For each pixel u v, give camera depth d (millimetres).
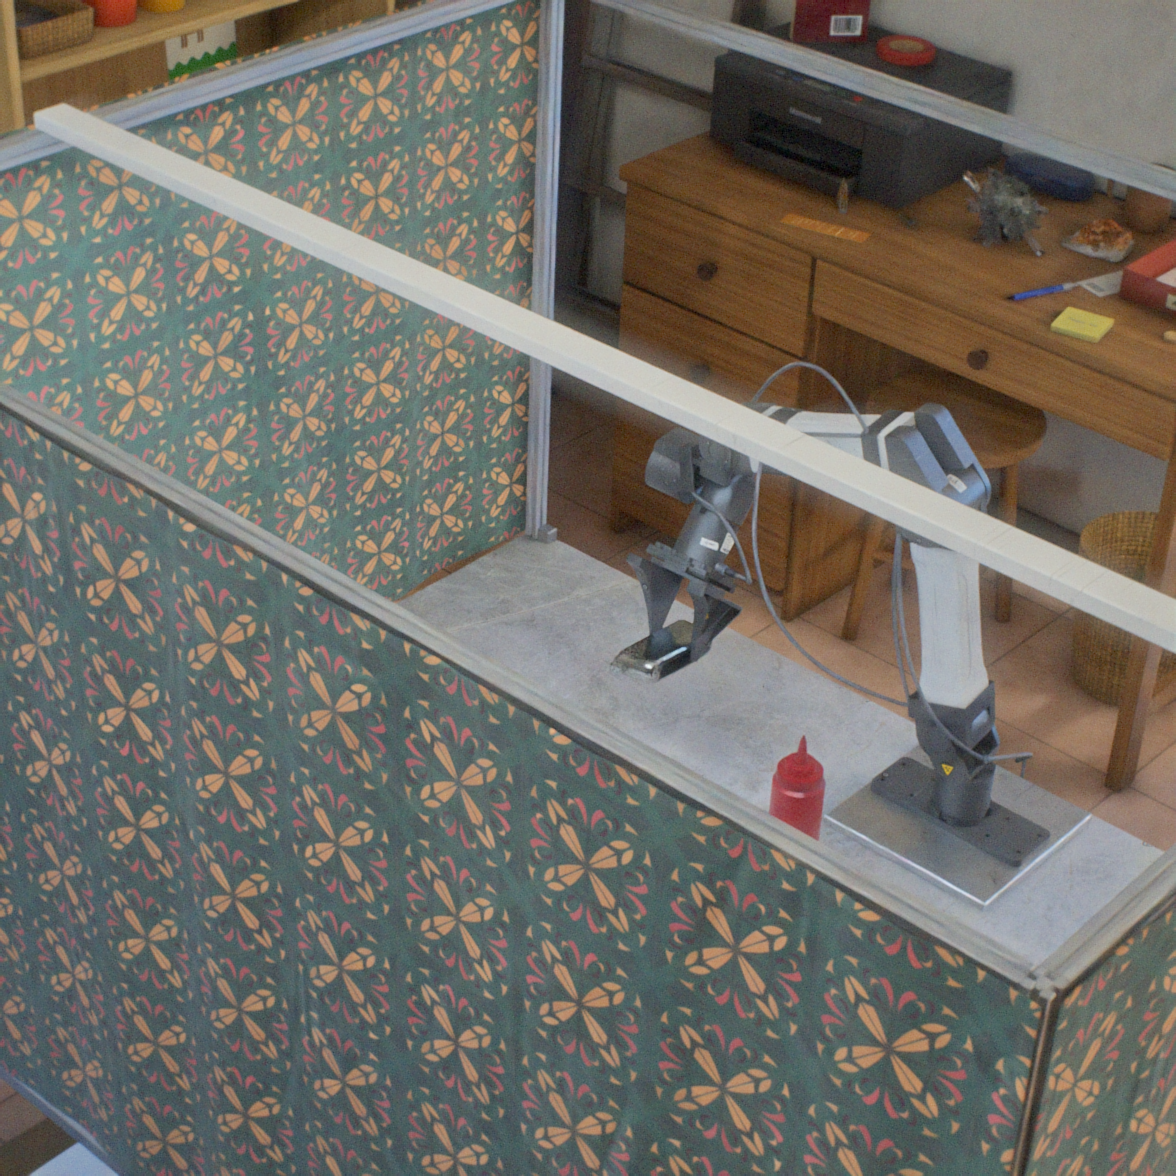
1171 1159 1538
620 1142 1578
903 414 2428
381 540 2861
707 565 2568
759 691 2796
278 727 1669
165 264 2414
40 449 1734
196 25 3538
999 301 3704
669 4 2568
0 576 1858
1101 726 4044
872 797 2614
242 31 3997
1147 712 3836
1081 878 2531
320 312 2620
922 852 2537
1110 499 4344
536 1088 1621
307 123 2489
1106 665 4051
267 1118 1912
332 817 1662
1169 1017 1403
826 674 4141
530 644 2859
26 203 2247
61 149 2217
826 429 2445
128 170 2133
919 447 2374
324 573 1591
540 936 1547
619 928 1485
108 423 2436
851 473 1697
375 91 2543
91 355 2382
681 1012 1479
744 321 4028
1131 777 3900
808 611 4306
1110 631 4008
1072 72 4046
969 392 4085
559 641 2867
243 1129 1936
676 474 2589
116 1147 2121
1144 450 3560
